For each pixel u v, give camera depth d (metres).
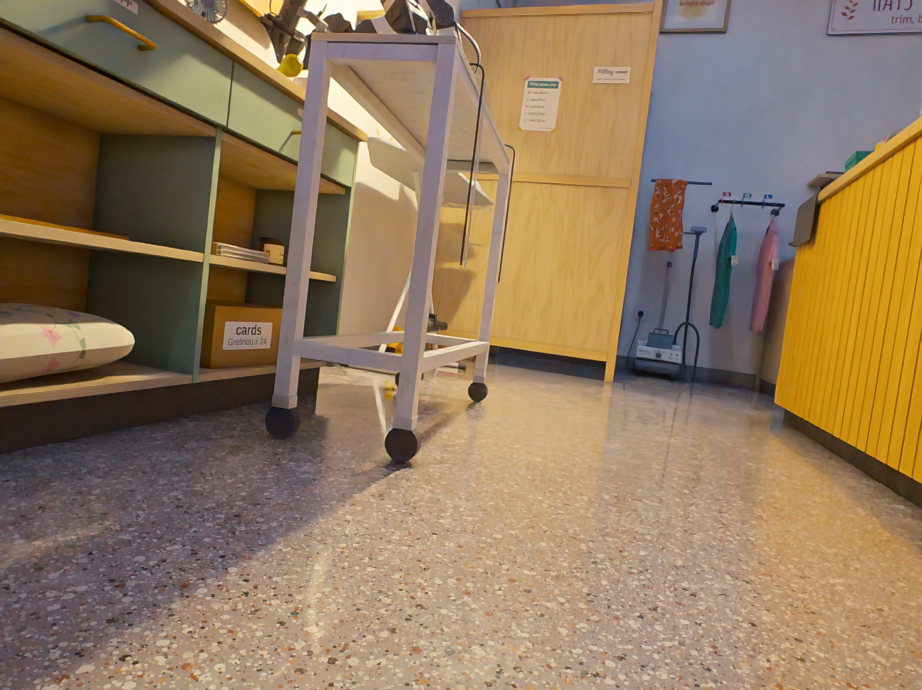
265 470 0.999
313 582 0.640
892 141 1.583
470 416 1.727
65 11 0.879
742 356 4.052
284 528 0.772
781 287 3.734
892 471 1.455
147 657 0.482
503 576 0.712
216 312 1.373
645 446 1.604
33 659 0.463
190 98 1.132
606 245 3.217
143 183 1.301
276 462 1.052
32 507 0.738
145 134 1.294
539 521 0.918
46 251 1.254
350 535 0.777
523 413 1.892
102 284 1.344
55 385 1.000
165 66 1.066
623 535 0.901
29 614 0.520
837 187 2.014
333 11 2.188
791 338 2.414
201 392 1.331
